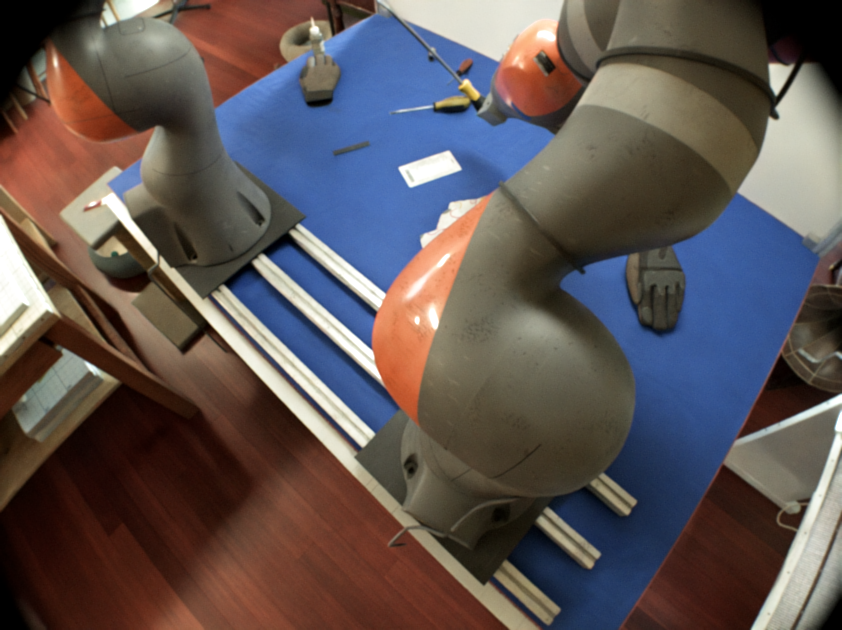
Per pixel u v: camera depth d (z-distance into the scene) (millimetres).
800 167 822
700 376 780
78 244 1983
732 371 782
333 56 1251
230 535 1404
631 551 658
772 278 870
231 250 870
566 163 277
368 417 767
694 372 784
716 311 838
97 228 1234
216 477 1489
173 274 919
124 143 2301
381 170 1027
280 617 1294
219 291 862
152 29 545
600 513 686
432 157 1040
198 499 1457
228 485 1477
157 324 1731
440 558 668
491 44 1186
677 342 812
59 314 952
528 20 1051
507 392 288
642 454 724
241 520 1425
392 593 1321
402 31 1302
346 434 755
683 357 798
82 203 1287
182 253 856
